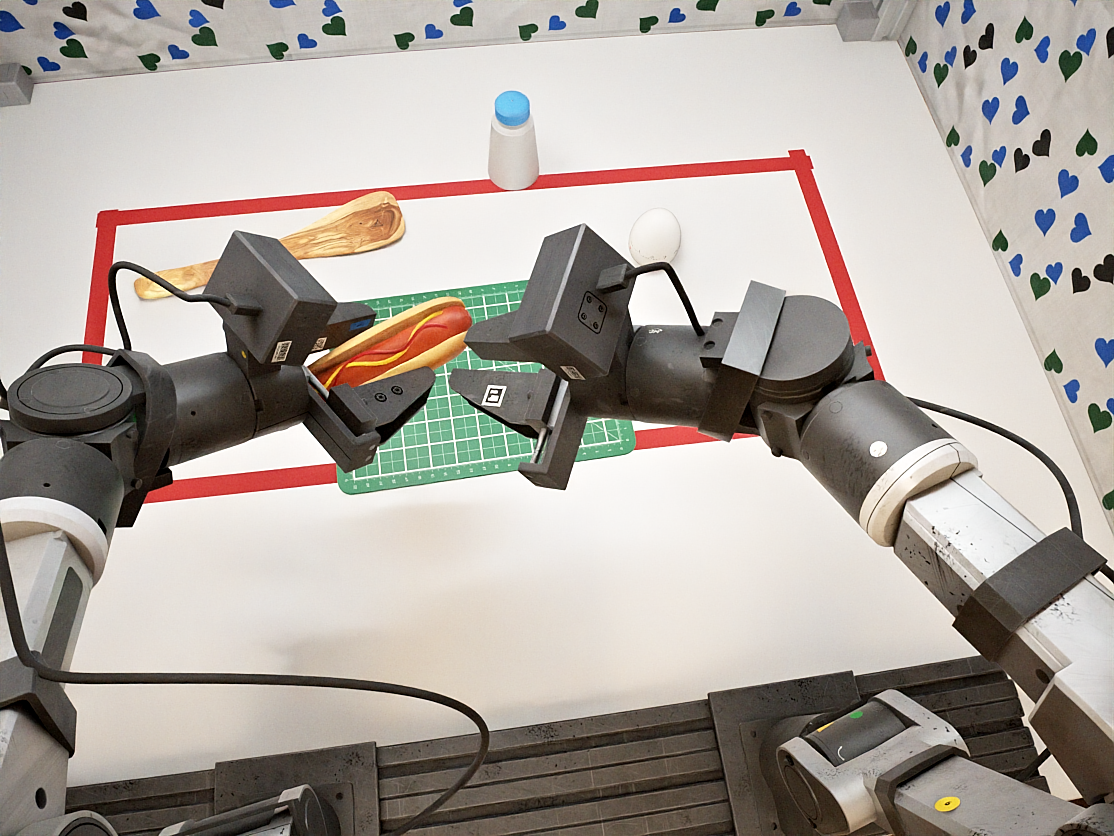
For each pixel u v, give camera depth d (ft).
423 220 2.955
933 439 1.108
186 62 3.202
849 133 3.219
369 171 3.042
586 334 1.286
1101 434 2.554
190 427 1.420
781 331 1.290
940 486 1.099
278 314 1.376
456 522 2.483
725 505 2.539
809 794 1.642
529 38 3.346
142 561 2.393
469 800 2.040
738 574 2.448
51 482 1.126
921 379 2.757
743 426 1.445
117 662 2.269
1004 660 0.986
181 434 1.411
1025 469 2.630
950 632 2.396
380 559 2.425
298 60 3.272
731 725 2.122
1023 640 0.937
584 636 2.353
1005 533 1.029
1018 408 2.724
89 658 2.270
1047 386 2.765
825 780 1.559
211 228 2.906
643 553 2.464
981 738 2.147
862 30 3.389
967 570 1.007
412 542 2.451
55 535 1.079
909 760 1.483
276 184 3.000
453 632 2.344
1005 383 2.763
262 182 3.002
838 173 3.128
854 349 1.285
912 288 2.914
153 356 2.681
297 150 3.072
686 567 2.451
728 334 1.331
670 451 2.609
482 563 2.432
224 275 1.442
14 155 3.018
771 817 2.020
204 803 2.012
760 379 1.254
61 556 1.060
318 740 2.206
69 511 1.104
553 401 1.530
